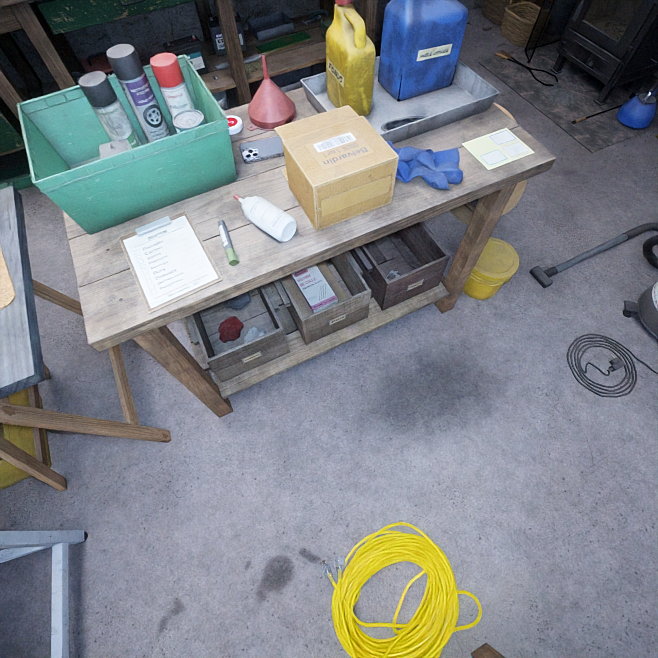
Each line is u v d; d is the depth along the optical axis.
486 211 1.145
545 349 1.589
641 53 2.115
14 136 1.752
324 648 1.131
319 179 0.757
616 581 1.199
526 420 1.449
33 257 1.860
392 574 1.219
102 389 1.530
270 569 1.230
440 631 1.111
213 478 1.365
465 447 1.405
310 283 1.508
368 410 1.476
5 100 1.641
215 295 0.794
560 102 2.400
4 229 0.913
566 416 1.454
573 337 1.613
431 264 1.372
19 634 1.151
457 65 1.108
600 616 1.156
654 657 1.105
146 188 0.838
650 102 2.147
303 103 1.096
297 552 1.252
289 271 0.845
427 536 1.256
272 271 0.817
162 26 2.208
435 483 1.348
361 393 1.509
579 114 2.340
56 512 1.316
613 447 1.396
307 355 1.415
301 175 0.789
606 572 1.211
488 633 1.142
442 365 1.561
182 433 1.443
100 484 1.359
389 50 1.014
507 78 2.534
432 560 1.192
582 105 2.385
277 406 1.489
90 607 1.184
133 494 1.342
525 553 1.241
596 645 1.122
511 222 1.926
